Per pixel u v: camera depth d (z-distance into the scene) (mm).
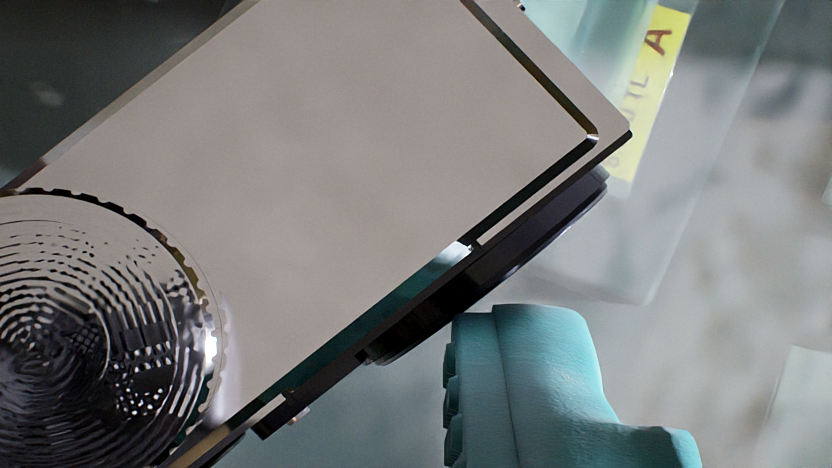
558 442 110
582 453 109
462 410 120
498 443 112
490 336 135
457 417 120
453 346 135
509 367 127
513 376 125
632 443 111
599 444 110
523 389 121
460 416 120
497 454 111
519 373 125
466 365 128
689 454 110
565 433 112
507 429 115
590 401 120
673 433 113
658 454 109
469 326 138
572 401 119
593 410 118
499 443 112
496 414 118
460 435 119
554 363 128
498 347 132
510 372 126
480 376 126
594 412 118
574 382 124
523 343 132
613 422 115
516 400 119
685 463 108
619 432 112
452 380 128
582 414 116
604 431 112
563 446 110
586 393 122
